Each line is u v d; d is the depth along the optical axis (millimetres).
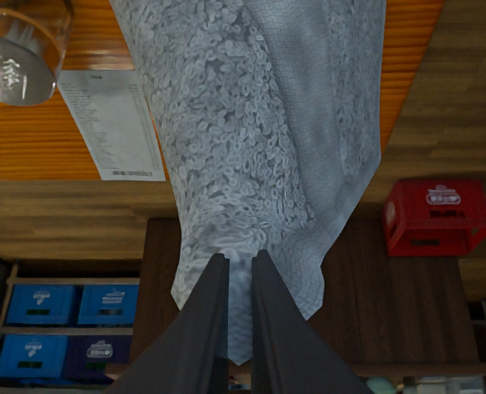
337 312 1961
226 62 96
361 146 142
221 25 97
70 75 393
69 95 416
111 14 338
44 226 2310
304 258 94
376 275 2039
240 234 88
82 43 362
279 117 100
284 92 102
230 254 86
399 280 2025
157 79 103
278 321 65
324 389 52
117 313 2826
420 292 1996
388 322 1936
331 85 118
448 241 2054
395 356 1867
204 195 91
